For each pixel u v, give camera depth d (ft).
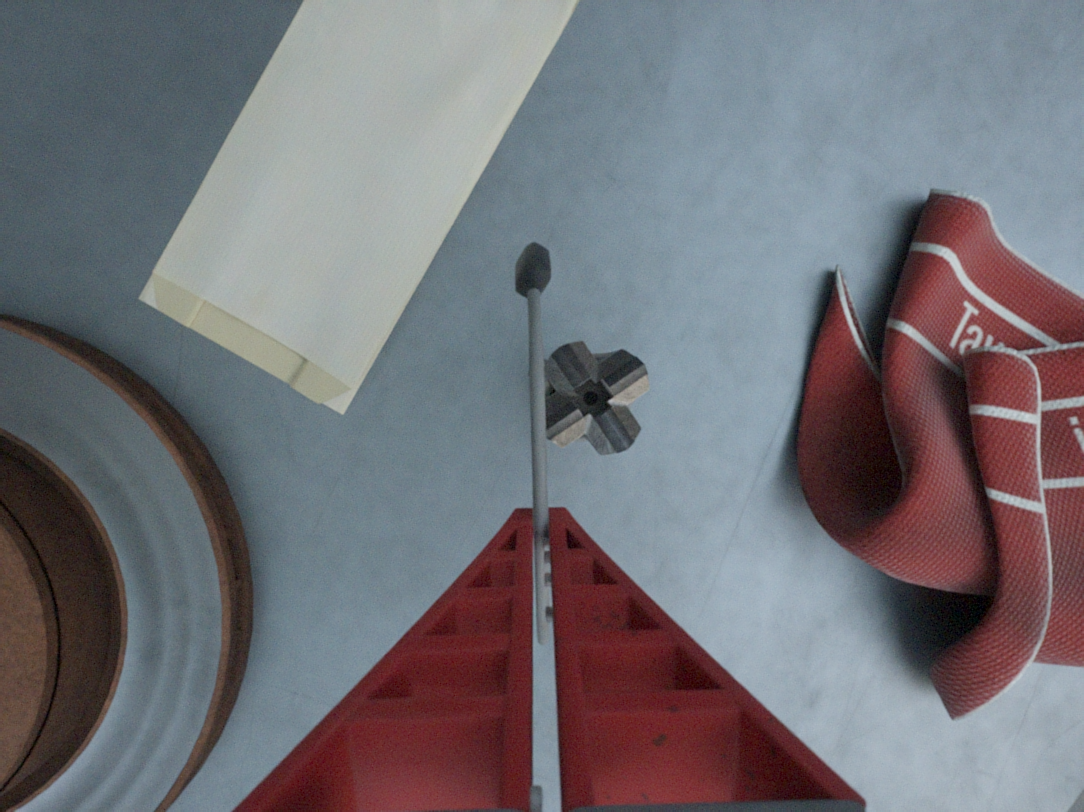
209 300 0.875
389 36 0.870
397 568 0.899
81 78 0.873
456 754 0.266
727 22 0.885
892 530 0.747
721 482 0.903
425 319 0.889
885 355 0.835
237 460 0.891
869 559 0.772
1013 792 0.923
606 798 0.276
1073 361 0.860
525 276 0.535
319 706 0.903
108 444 0.822
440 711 0.263
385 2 0.870
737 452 0.902
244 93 0.877
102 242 0.879
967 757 0.920
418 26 0.870
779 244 0.895
